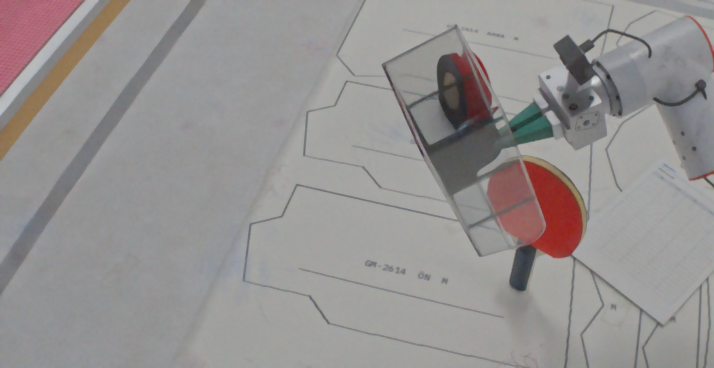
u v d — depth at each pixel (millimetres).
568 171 1400
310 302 1216
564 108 932
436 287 1233
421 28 1686
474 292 1226
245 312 1203
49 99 1542
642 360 1134
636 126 1480
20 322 1182
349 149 1440
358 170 1405
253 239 1300
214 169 1408
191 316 1197
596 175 1393
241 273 1253
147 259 1271
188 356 1148
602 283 1233
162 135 1468
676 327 1171
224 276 1249
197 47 1647
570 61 897
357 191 1371
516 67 1598
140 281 1241
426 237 1302
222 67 1601
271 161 1421
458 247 1287
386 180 1388
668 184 1370
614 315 1191
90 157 1430
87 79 1582
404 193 1367
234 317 1196
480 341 1165
